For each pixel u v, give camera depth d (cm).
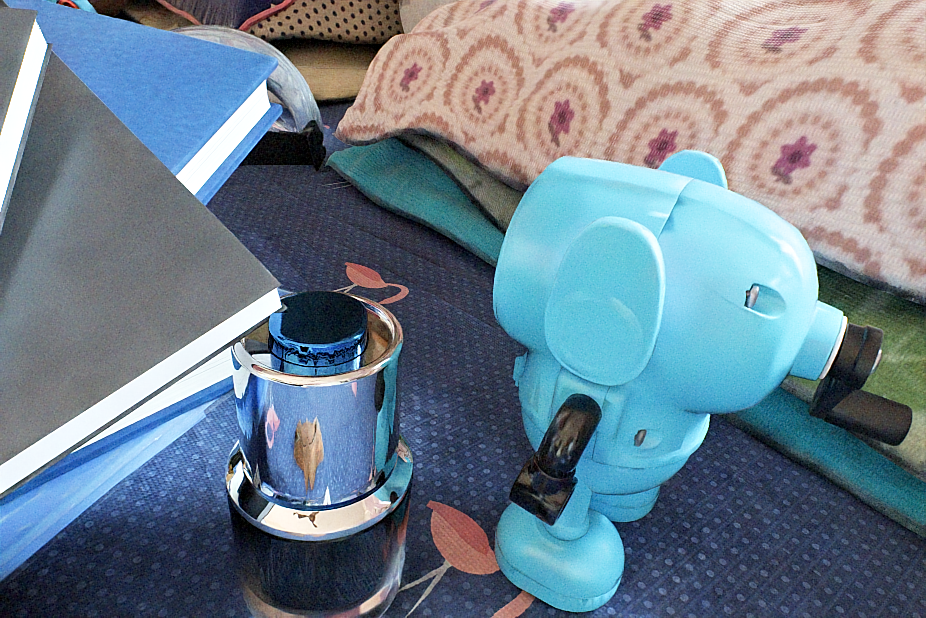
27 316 12.2
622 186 14.8
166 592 17.4
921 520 21.4
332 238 36.7
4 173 12.9
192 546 18.7
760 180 24.0
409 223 39.5
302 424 13.0
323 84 60.6
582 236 13.0
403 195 38.1
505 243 15.5
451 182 37.1
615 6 29.3
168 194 14.1
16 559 17.1
